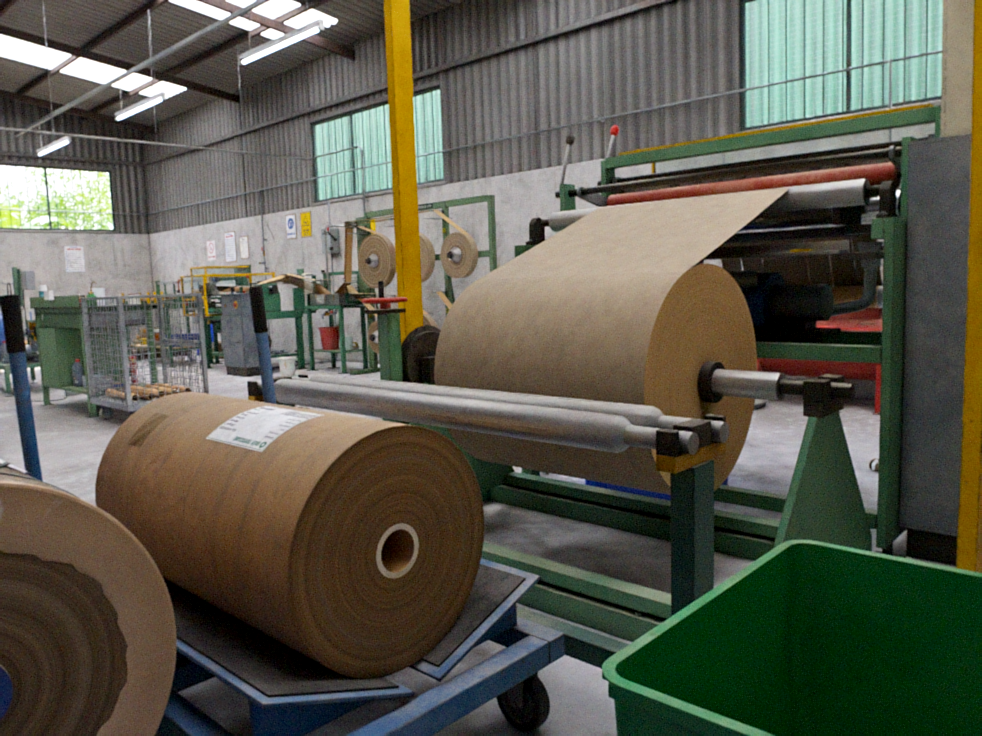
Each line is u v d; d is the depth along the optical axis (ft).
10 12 27.667
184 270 40.678
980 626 3.785
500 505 10.444
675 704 2.754
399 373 9.188
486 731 5.166
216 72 33.200
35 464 5.624
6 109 37.711
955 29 7.540
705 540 4.740
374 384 7.007
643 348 6.339
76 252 40.430
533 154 23.809
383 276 25.534
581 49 22.197
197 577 4.656
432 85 26.492
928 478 7.728
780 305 9.619
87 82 35.182
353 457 4.121
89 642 3.168
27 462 5.601
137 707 3.326
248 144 35.022
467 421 5.600
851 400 17.817
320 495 3.979
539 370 7.051
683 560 4.696
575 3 22.239
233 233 36.717
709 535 4.775
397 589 4.400
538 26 23.154
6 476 3.089
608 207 9.827
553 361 6.948
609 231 8.743
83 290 40.805
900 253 7.526
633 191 11.856
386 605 4.347
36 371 32.118
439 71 26.101
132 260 42.605
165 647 3.405
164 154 41.055
